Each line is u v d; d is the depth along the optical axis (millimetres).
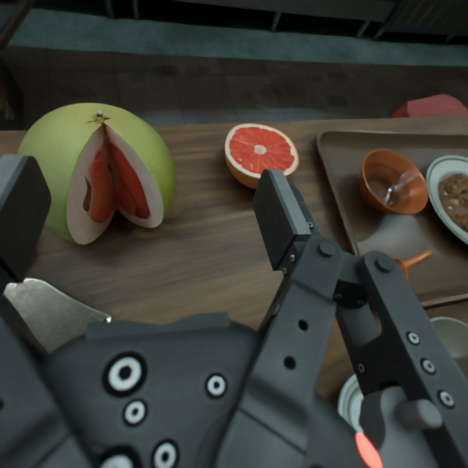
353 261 88
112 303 295
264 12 1899
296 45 1842
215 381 53
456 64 2254
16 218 77
